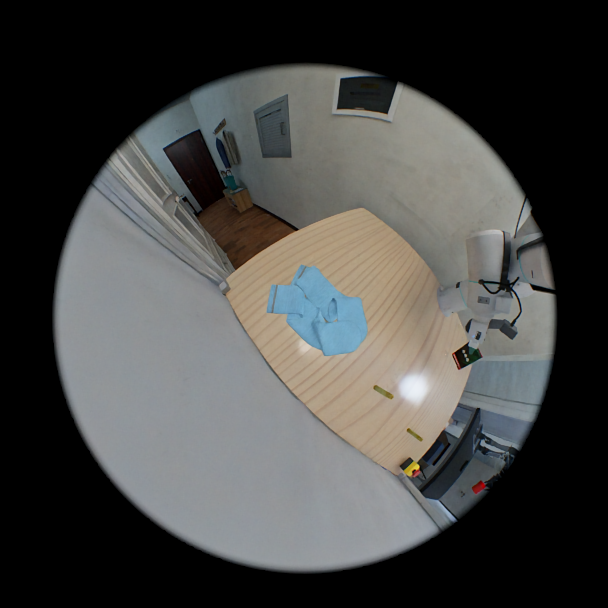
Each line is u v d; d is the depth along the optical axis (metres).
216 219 1.673
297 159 0.471
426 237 0.365
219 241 1.475
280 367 0.285
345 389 0.271
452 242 0.244
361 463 0.155
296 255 0.357
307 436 0.148
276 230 1.473
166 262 0.107
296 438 0.130
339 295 0.324
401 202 0.340
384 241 0.386
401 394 0.259
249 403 0.126
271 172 0.737
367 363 0.286
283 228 1.481
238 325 0.290
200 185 1.215
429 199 0.206
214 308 0.218
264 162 0.627
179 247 0.134
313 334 0.301
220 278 0.293
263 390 0.181
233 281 0.338
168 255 0.119
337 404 0.262
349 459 0.156
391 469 0.171
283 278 0.338
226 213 1.703
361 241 0.378
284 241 0.372
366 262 0.355
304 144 0.315
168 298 0.094
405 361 0.282
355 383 0.274
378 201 0.443
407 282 0.343
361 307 0.315
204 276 0.248
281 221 1.514
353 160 0.298
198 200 1.530
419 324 0.308
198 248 0.380
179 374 0.063
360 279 0.339
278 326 0.308
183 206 0.368
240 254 1.379
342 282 0.335
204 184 1.268
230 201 1.570
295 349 0.295
